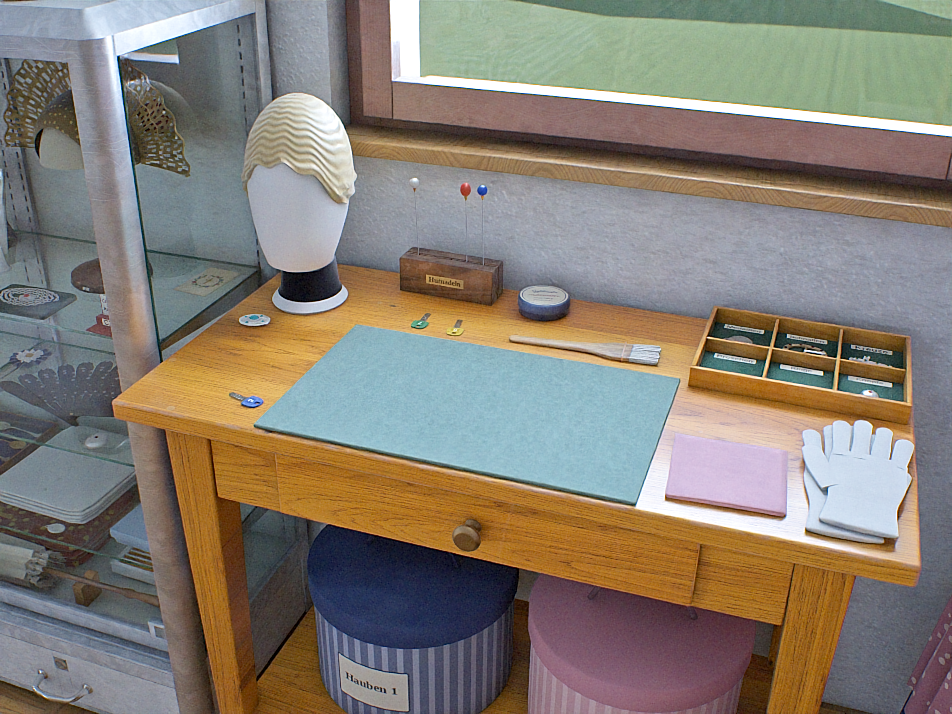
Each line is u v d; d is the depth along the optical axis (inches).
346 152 55.86
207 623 57.21
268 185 53.85
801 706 45.80
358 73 62.95
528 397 50.47
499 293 61.12
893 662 66.12
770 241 56.63
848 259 55.61
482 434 47.44
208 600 56.23
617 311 59.75
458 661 58.14
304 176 53.74
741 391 51.10
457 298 60.77
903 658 65.73
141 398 50.40
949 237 53.29
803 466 45.65
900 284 55.25
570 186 59.13
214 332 56.87
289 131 53.25
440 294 61.09
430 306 60.10
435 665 57.61
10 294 61.51
